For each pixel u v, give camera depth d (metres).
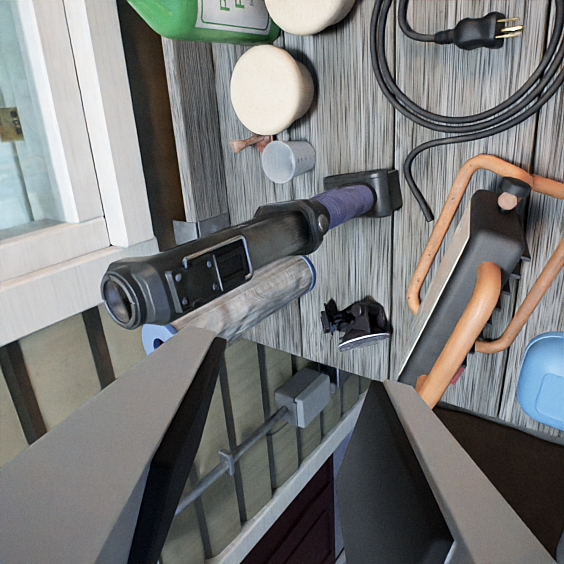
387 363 0.584
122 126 0.544
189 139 0.582
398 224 0.510
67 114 0.519
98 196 0.570
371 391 0.066
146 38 0.576
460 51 0.412
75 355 0.568
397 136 0.476
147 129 0.604
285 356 0.975
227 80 0.589
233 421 0.875
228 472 0.813
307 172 0.561
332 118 0.515
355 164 0.517
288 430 1.040
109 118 0.528
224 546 0.911
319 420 1.161
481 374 0.507
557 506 1.390
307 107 0.523
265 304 0.525
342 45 0.479
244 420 0.894
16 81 0.533
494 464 1.490
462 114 0.429
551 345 0.424
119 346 0.624
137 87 0.581
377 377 0.600
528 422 0.490
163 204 0.647
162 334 0.436
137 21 0.562
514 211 0.340
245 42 0.497
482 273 0.286
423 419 0.057
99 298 0.575
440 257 0.492
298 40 0.508
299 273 0.580
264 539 1.355
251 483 0.953
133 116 0.554
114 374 0.630
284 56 0.466
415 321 0.418
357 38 0.466
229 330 0.480
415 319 0.425
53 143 0.526
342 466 0.069
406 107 0.460
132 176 0.567
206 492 0.837
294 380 0.987
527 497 1.452
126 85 0.538
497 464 1.483
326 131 0.526
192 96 0.574
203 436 0.801
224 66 0.584
